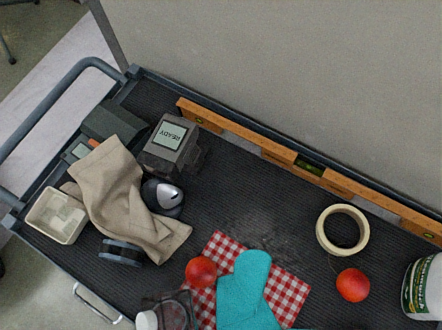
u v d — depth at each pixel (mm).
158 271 671
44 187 760
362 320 613
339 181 661
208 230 697
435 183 649
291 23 524
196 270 617
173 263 676
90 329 1447
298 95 664
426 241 656
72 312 1478
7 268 1572
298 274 652
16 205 719
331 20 478
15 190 1726
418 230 641
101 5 787
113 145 681
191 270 621
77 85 1960
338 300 629
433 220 619
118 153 682
